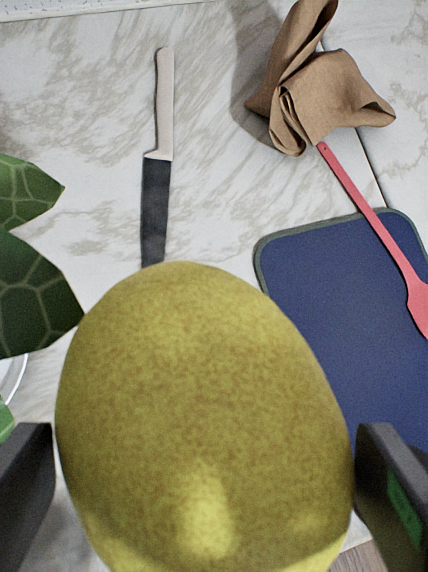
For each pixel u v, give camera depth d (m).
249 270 0.378
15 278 0.131
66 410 0.102
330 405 0.105
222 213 0.386
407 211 0.419
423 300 0.392
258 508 0.086
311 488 0.090
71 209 0.364
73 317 0.141
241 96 0.419
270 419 0.090
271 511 0.086
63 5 0.405
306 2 0.361
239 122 0.412
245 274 0.376
